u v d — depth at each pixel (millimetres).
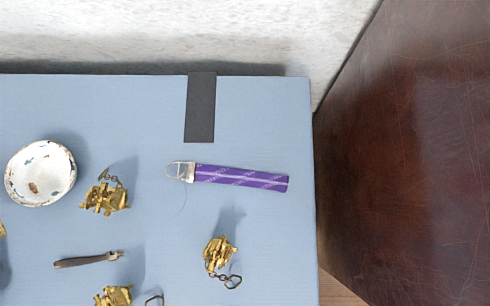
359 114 402
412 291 264
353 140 426
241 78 394
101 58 496
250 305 328
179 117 380
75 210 351
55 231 345
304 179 362
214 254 283
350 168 438
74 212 351
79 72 546
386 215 317
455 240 208
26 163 349
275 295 330
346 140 458
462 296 201
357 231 406
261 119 380
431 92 238
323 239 605
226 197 356
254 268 337
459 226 204
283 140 374
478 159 187
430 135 239
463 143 201
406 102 277
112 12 383
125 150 369
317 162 669
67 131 375
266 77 395
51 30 422
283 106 385
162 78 393
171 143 372
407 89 276
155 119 379
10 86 389
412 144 266
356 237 410
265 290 331
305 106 385
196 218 350
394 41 302
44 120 378
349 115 445
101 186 303
